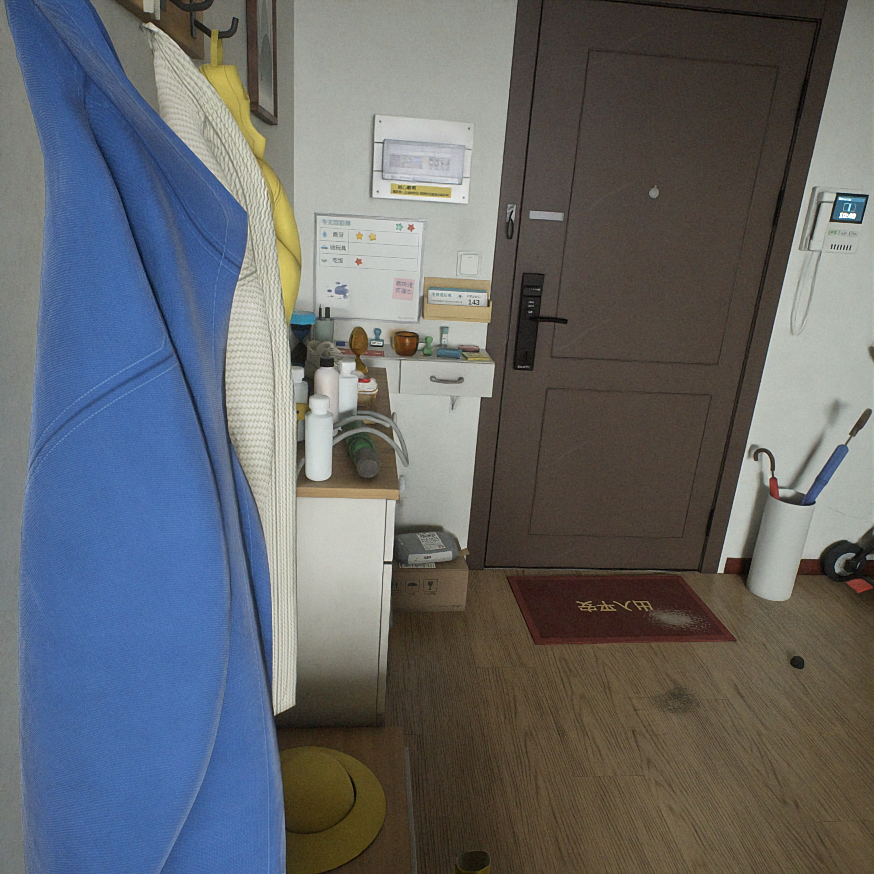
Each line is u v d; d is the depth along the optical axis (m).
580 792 1.837
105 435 0.399
